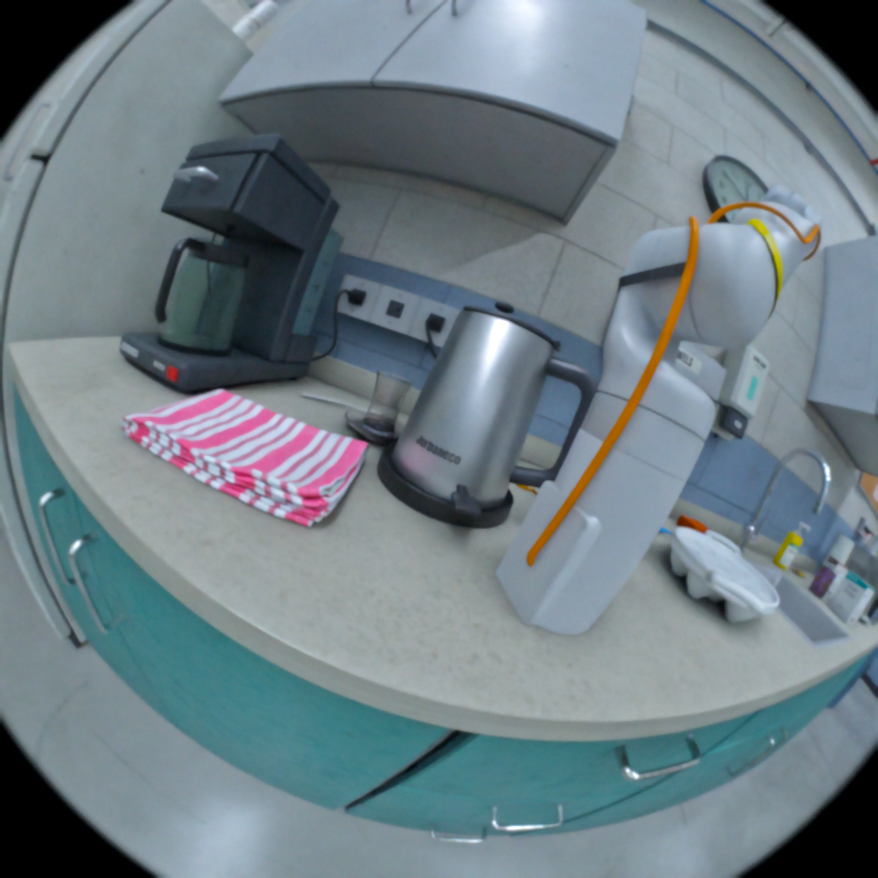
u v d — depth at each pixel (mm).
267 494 206
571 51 225
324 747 181
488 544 292
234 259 344
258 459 251
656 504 167
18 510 192
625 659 176
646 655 182
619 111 255
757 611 194
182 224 458
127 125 158
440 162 500
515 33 224
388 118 375
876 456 377
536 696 134
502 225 599
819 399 516
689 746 141
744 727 160
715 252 122
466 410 297
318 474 269
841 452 582
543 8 187
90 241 247
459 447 301
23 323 161
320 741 177
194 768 273
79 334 312
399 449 343
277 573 160
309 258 452
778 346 566
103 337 348
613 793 201
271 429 317
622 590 278
